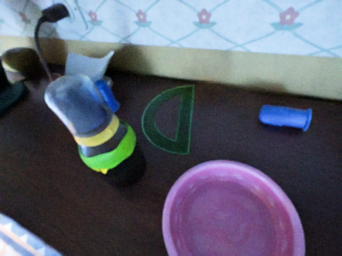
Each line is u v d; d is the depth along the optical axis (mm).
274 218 181
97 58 442
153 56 369
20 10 424
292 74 286
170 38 323
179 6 277
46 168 276
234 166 204
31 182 263
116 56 411
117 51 398
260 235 176
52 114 360
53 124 340
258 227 180
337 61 249
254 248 170
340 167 214
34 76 461
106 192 237
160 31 320
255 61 294
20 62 452
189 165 245
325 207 190
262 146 247
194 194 210
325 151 230
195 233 184
